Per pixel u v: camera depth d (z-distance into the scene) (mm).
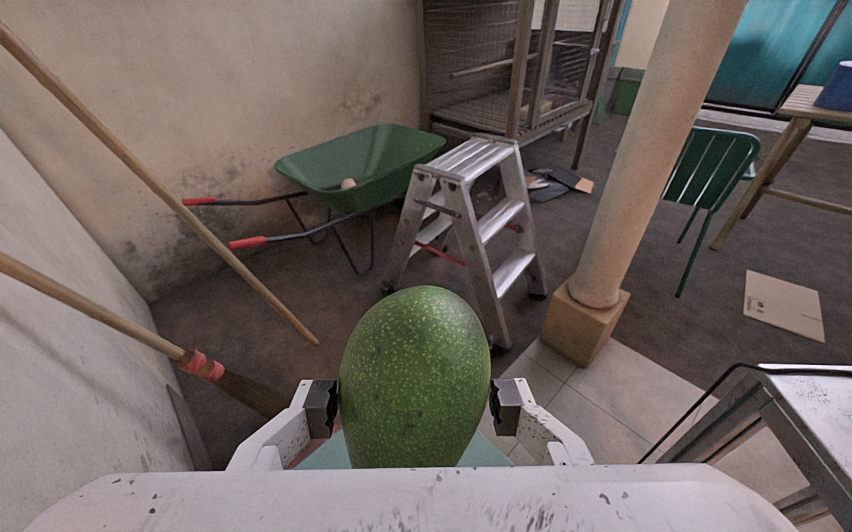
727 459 1103
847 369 438
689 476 98
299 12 1663
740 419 475
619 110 3922
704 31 707
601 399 1277
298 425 128
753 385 456
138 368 1059
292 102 1828
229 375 957
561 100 2324
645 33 3872
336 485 94
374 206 1796
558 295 1305
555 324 1376
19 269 563
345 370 137
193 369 854
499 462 354
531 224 1475
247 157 1794
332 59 1874
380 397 124
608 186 1017
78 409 624
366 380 127
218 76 1553
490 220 1328
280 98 1778
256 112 1728
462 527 85
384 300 148
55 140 1291
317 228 1532
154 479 95
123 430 736
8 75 1150
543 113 2247
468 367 130
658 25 3758
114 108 1364
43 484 448
